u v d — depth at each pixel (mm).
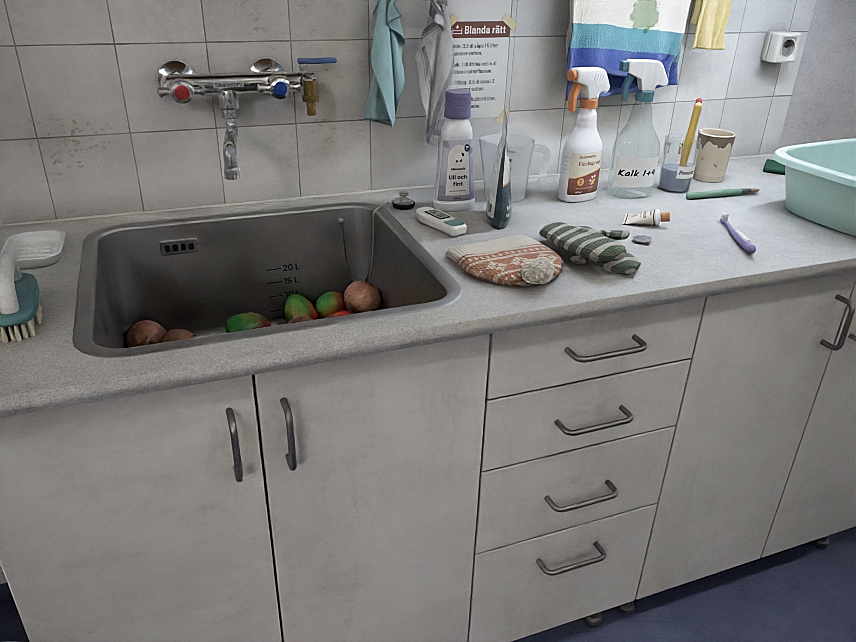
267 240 1377
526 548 1317
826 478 1597
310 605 1177
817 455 1539
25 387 821
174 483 971
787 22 1685
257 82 1237
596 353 1153
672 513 1439
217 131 1327
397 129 1453
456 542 1238
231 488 1010
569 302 1055
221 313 1406
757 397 1365
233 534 1049
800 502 1604
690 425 1329
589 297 1072
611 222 1367
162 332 1314
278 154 1388
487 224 1339
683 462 1374
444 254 1204
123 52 1213
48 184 1263
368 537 1154
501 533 1272
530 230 1317
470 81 1463
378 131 1441
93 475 920
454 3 1379
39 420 859
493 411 1128
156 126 1285
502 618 1390
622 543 1423
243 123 1338
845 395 1473
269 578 1115
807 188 1375
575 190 1450
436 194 1385
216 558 1058
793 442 1482
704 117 1723
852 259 1239
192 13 1224
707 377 1283
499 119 1525
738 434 1398
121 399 886
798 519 1635
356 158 1450
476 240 1265
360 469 1081
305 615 1183
